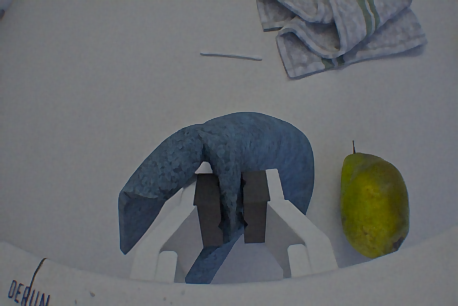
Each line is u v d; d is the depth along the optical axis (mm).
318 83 246
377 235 146
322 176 221
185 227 73
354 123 233
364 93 241
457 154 214
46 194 230
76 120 252
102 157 238
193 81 254
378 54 247
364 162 177
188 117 243
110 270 206
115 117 249
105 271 206
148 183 78
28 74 286
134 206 95
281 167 152
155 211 128
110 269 207
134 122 246
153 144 238
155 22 280
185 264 76
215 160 82
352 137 229
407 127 228
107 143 241
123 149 238
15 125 262
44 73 280
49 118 257
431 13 278
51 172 237
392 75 246
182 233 72
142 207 104
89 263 208
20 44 315
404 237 141
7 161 246
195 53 263
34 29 318
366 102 238
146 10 288
